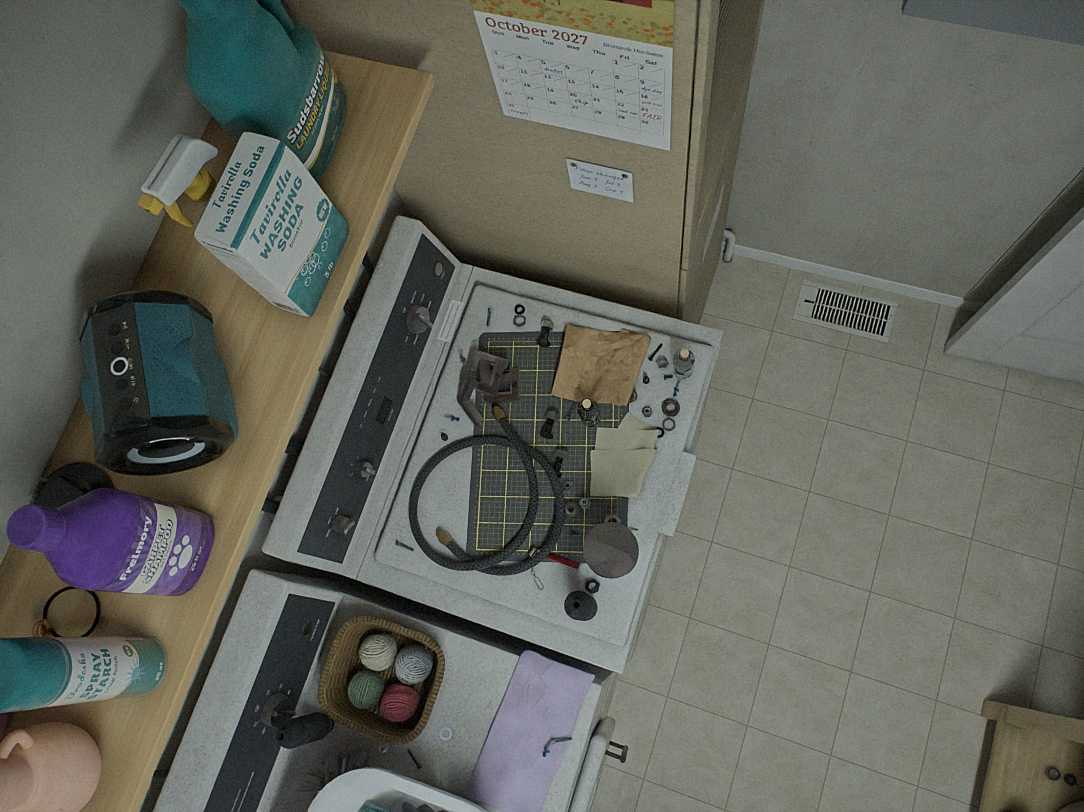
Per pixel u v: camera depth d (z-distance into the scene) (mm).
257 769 1428
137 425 810
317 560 1480
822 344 2482
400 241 1539
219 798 1359
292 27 956
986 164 1816
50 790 800
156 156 1020
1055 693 2158
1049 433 2328
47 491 946
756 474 2408
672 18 924
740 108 1687
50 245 907
